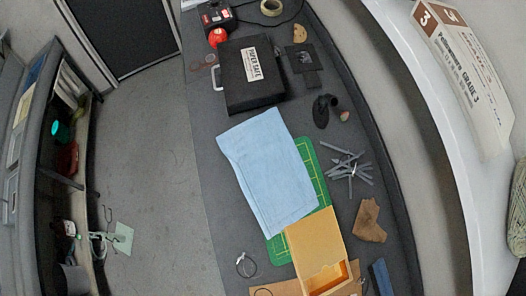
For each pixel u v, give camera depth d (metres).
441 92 0.156
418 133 0.410
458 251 0.269
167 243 1.279
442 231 0.336
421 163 0.413
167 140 1.555
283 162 0.603
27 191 0.553
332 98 0.522
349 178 0.584
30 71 0.866
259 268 0.507
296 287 0.481
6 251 0.374
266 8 0.830
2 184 0.487
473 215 0.111
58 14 0.813
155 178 1.446
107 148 1.535
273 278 0.496
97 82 1.572
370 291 0.461
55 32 0.898
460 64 0.135
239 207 0.567
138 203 1.374
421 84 0.174
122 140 1.560
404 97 0.438
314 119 0.654
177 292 1.154
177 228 1.320
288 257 0.513
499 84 0.122
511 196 0.094
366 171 0.595
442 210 0.340
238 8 0.869
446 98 0.154
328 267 0.496
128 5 1.206
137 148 1.533
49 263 0.827
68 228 0.947
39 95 0.750
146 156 1.508
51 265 0.842
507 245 0.081
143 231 1.300
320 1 0.708
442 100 0.153
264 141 0.628
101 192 1.391
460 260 0.257
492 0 0.104
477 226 0.103
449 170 0.313
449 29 0.143
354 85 0.645
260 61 0.663
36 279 0.417
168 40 1.677
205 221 1.342
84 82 1.391
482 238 0.096
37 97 0.728
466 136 0.138
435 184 0.365
